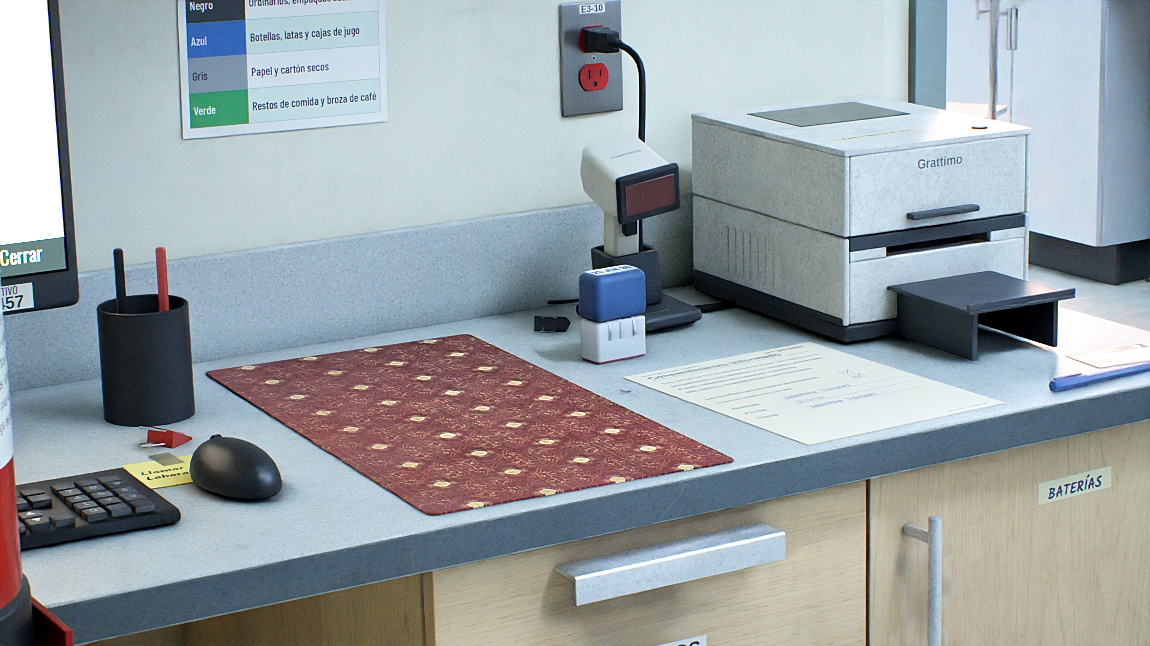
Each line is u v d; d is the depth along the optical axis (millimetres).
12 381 2388
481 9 2584
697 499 2084
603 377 2385
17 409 2327
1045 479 2306
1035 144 6779
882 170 2453
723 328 2558
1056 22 6641
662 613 2118
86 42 2381
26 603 1120
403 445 2175
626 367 2419
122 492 2008
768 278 2577
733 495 2102
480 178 2620
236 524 1983
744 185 2593
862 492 2201
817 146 2468
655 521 2067
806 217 2501
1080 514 2336
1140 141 6641
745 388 2330
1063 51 6634
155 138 2433
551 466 2105
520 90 2625
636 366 2422
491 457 2134
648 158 2490
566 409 2273
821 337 2513
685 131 2736
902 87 2873
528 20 2614
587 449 2150
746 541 2105
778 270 2556
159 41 2417
